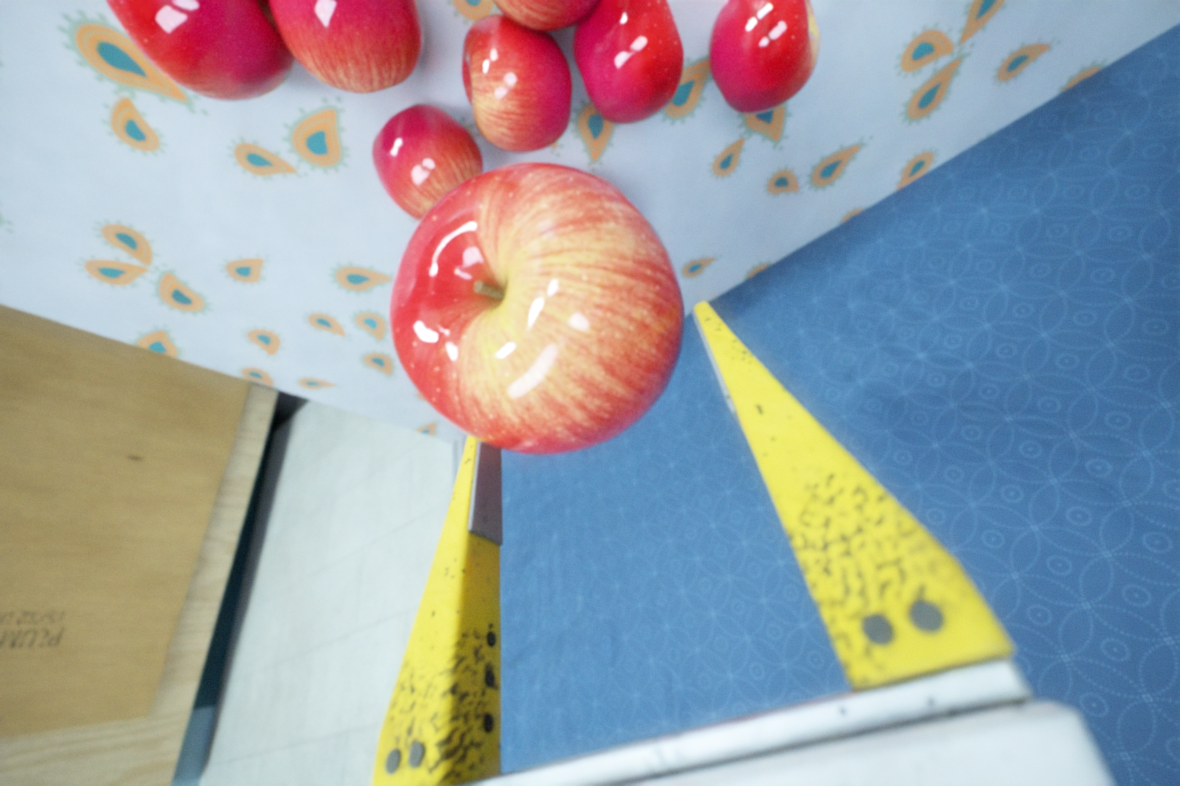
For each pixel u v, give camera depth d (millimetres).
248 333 535
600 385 110
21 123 332
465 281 120
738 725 76
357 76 279
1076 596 350
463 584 119
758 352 571
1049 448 386
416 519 1109
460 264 118
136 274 447
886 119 458
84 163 360
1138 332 378
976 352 438
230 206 409
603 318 104
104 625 1235
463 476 143
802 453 90
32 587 1160
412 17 279
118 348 1438
